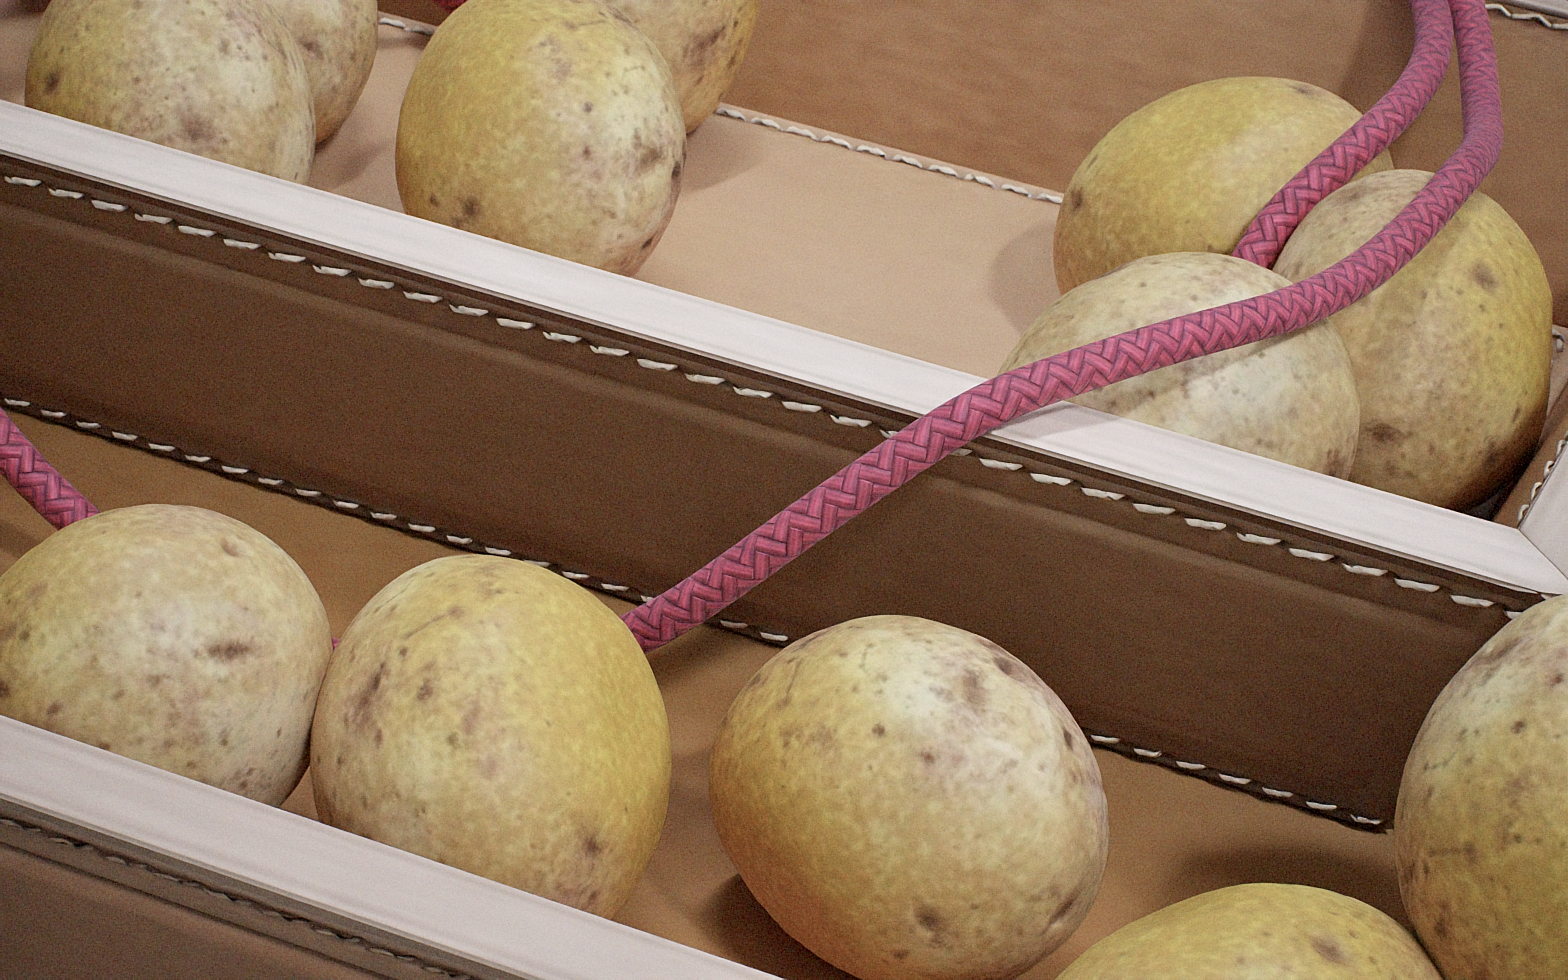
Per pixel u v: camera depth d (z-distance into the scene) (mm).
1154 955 350
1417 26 495
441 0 551
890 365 413
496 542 453
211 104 466
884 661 380
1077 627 419
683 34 512
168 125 465
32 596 376
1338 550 394
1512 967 349
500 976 341
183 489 464
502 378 429
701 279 501
